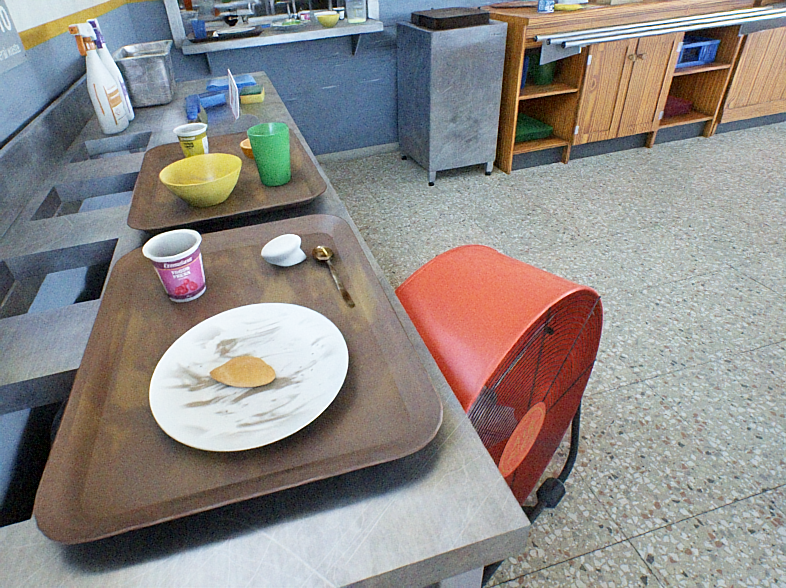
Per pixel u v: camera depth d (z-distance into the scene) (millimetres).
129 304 594
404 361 461
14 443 777
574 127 2948
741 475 1276
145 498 374
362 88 3214
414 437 387
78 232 789
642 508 1223
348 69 3128
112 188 1014
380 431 409
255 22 3532
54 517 351
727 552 1124
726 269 2031
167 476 389
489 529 341
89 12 1801
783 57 3078
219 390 455
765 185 2634
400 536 342
